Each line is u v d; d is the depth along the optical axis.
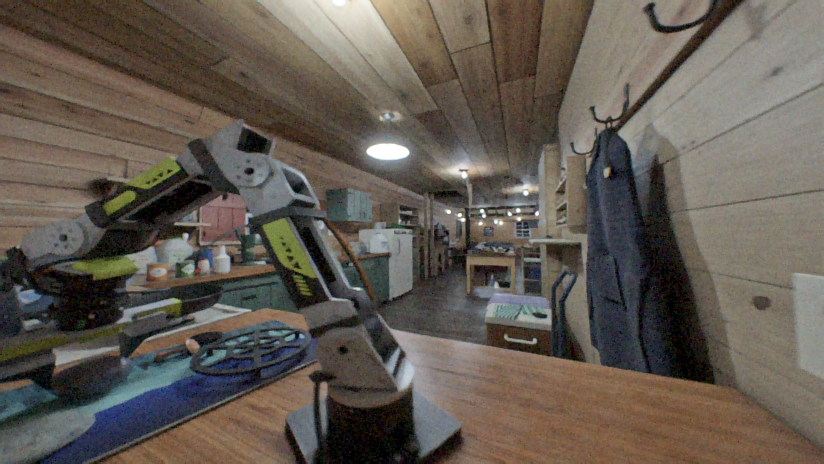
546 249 1.816
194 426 0.278
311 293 0.250
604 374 0.379
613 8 0.753
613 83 0.766
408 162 2.974
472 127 2.014
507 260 3.548
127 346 0.359
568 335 1.589
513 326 1.319
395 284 3.285
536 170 3.361
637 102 0.585
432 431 0.255
